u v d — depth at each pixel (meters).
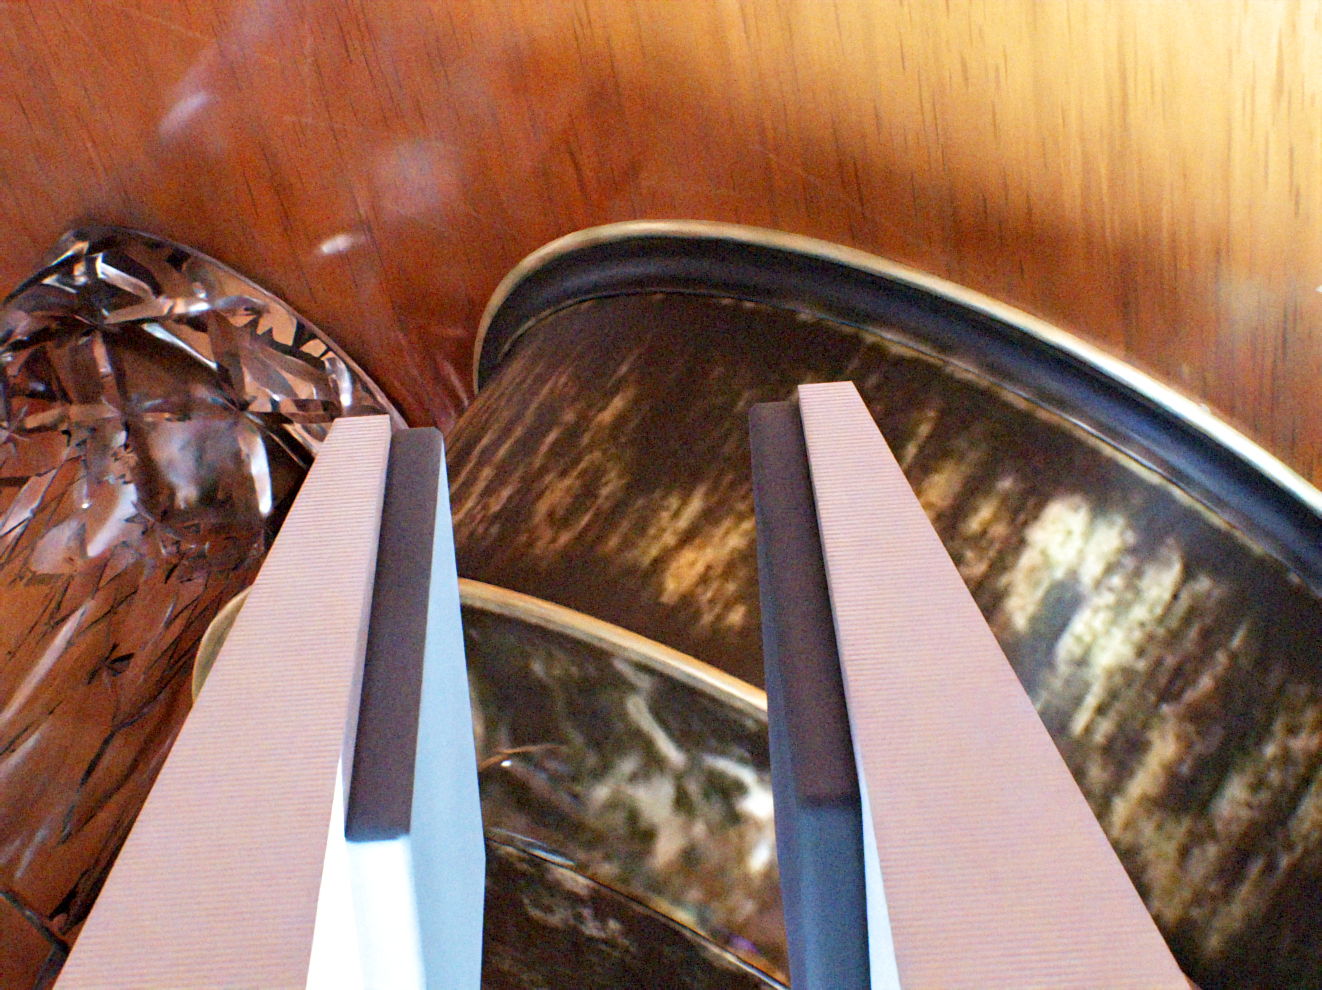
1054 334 0.419
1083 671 0.408
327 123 0.482
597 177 0.452
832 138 0.414
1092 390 0.420
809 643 0.117
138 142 0.520
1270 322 0.394
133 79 0.504
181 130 0.508
